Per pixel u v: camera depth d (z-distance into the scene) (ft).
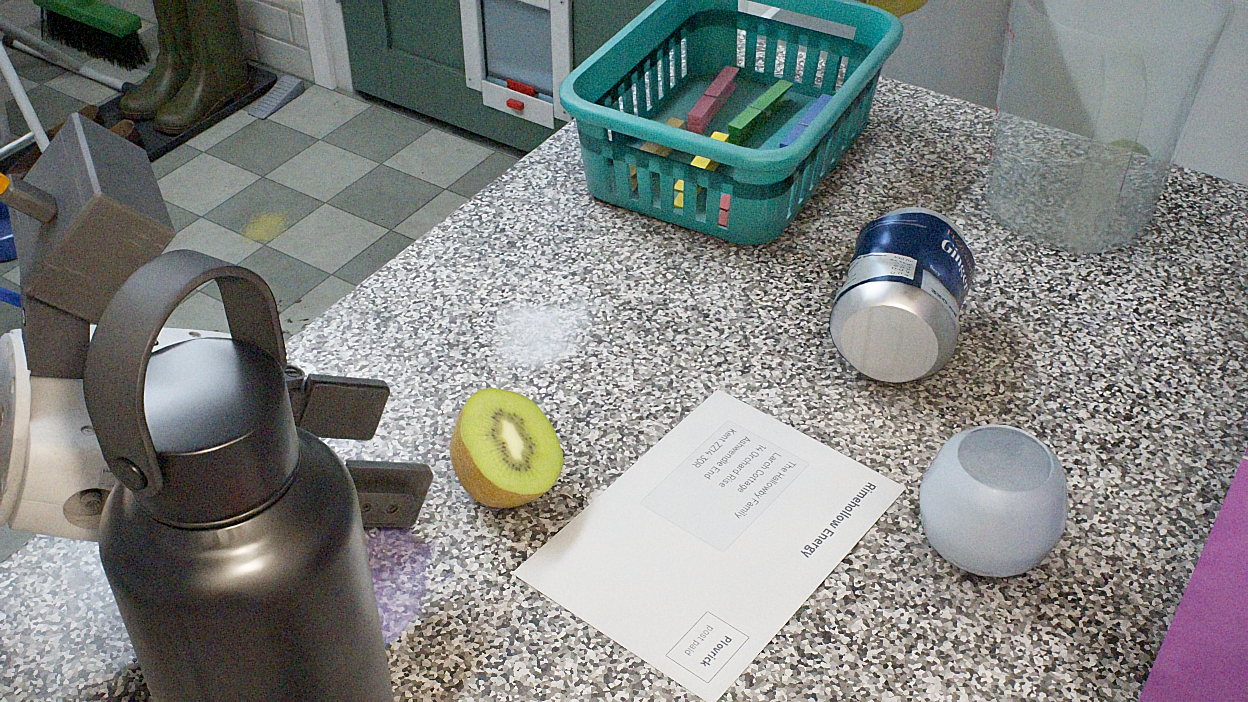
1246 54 4.527
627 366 2.408
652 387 2.367
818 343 2.460
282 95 8.742
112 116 8.629
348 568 1.292
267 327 1.227
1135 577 2.053
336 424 2.084
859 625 1.980
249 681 1.274
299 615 1.251
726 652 1.940
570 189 2.829
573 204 2.788
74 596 2.008
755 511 2.145
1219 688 1.078
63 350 1.670
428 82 8.441
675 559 2.070
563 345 2.450
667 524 2.124
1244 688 1.063
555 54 7.708
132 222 1.540
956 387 2.373
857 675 1.914
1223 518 0.987
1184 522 2.138
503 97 8.131
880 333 2.291
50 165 1.632
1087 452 2.254
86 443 1.651
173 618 1.212
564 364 2.411
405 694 1.883
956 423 2.305
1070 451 2.256
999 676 1.914
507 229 2.720
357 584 1.322
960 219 2.759
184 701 1.304
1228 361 2.432
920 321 2.241
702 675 1.910
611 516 2.136
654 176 2.845
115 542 1.230
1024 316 2.524
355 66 8.735
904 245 2.351
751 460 2.230
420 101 8.581
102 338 1.087
